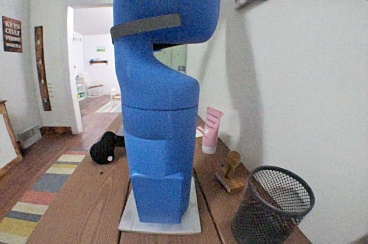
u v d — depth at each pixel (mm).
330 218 122
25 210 701
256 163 288
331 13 119
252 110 307
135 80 114
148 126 127
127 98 126
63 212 165
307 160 170
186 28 117
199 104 717
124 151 359
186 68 1028
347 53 112
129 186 257
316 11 138
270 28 231
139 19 109
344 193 112
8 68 1166
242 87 344
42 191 913
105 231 155
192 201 216
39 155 1366
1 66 1062
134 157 144
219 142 446
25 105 1498
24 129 1476
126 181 257
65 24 1514
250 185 142
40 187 944
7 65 1145
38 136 1703
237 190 240
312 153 163
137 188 150
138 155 141
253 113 303
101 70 5292
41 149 1490
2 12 914
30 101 1593
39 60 1563
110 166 294
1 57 1043
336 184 124
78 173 254
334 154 132
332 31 124
